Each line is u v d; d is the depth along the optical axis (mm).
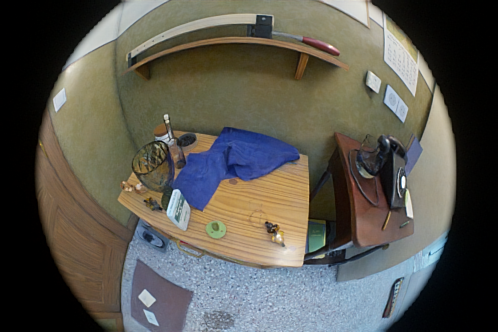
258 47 273
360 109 309
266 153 487
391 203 203
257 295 641
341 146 338
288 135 486
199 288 640
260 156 476
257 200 384
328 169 473
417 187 191
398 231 160
